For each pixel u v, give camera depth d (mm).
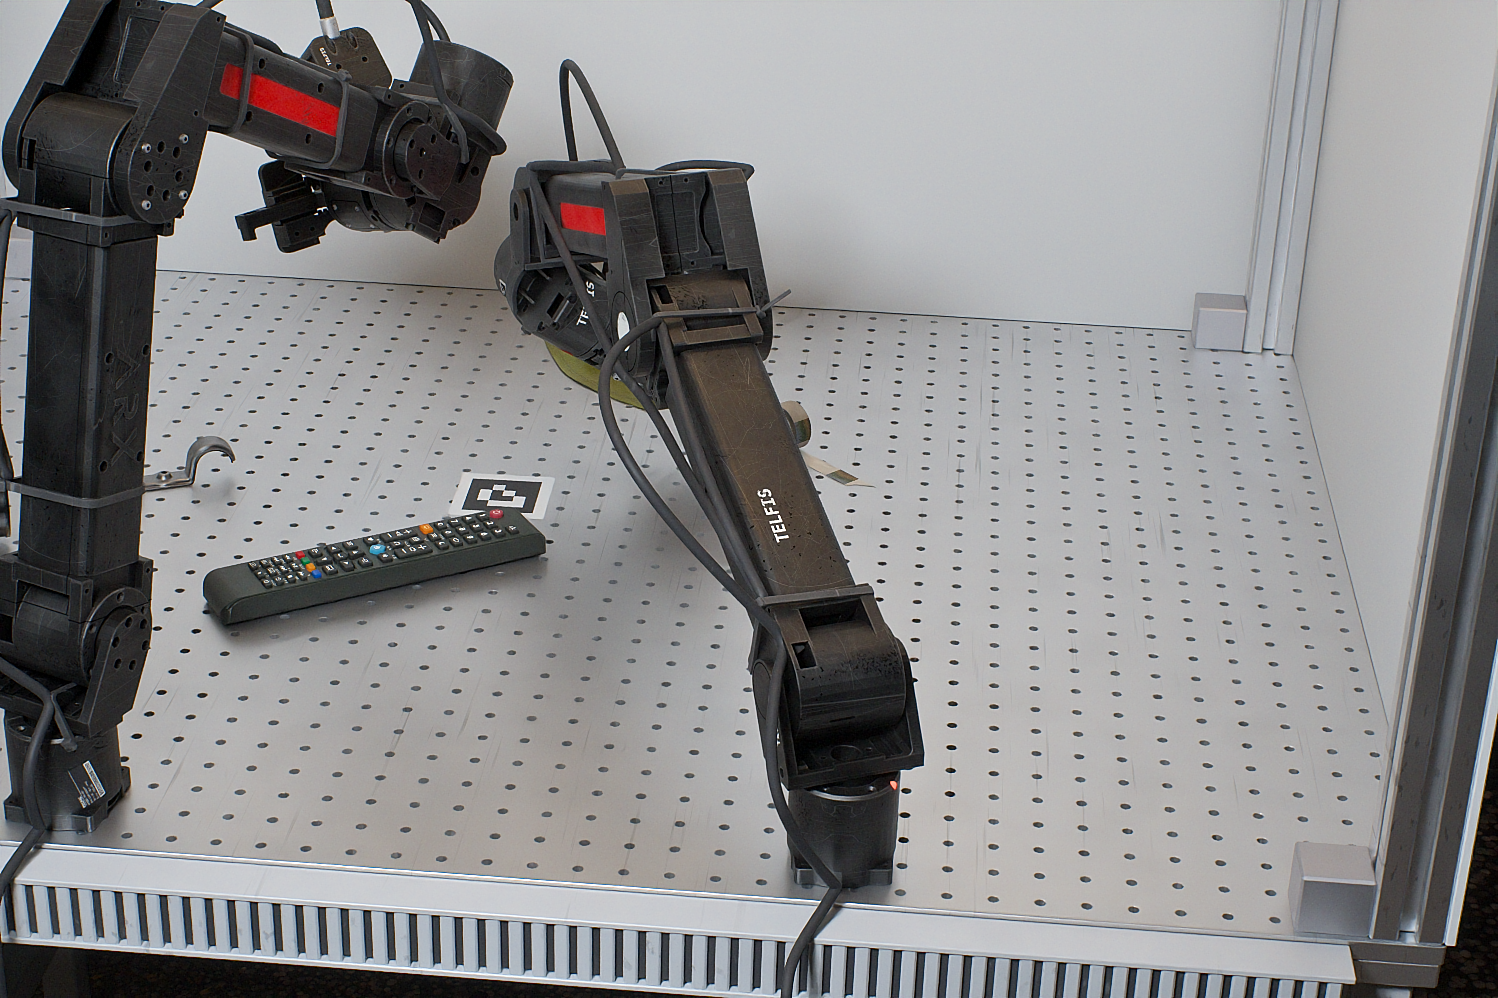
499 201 2150
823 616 1424
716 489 1431
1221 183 2089
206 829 1455
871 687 1393
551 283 1801
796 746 1422
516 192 1759
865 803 1397
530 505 1826
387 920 1408
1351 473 1786
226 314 2123
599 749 1541
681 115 2104
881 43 2063
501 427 1942
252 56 1426
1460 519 1277
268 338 2081
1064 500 1858
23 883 1414
